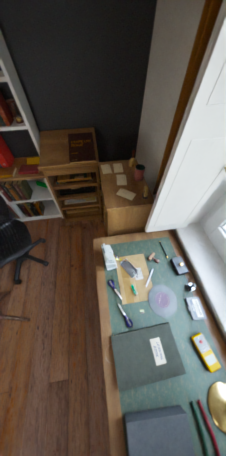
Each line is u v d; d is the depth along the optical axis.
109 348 0.737
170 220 0.946
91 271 1.710
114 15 1.025
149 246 1.060
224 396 0.630
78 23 1.030
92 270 1.717
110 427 0.596
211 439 0.578
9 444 1.022
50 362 1.264
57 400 1.139
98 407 1.118
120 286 0.901
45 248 1.879
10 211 1.893
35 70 1.182
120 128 1.629
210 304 0.805
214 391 0.642
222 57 0.356
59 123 1.505
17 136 1.544
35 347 1.320
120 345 0.723
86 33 1.070
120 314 0.820
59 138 1.487
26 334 1.374
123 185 1.056
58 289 1.598
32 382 1.195
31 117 1.375
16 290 1.593
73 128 1.561
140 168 1.057
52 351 1.304
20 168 1.551
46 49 1.103
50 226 2.074
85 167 1.393
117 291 0.876
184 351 0.730
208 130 0.499
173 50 0.897
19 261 1.632
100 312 0.827
